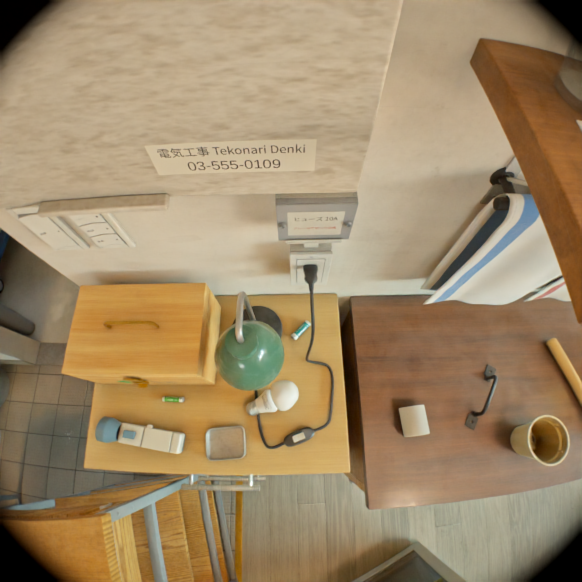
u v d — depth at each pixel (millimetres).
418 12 224
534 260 464
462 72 270
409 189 421
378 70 173
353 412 814
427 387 676
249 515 1325
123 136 209
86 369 539
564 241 173
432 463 616
